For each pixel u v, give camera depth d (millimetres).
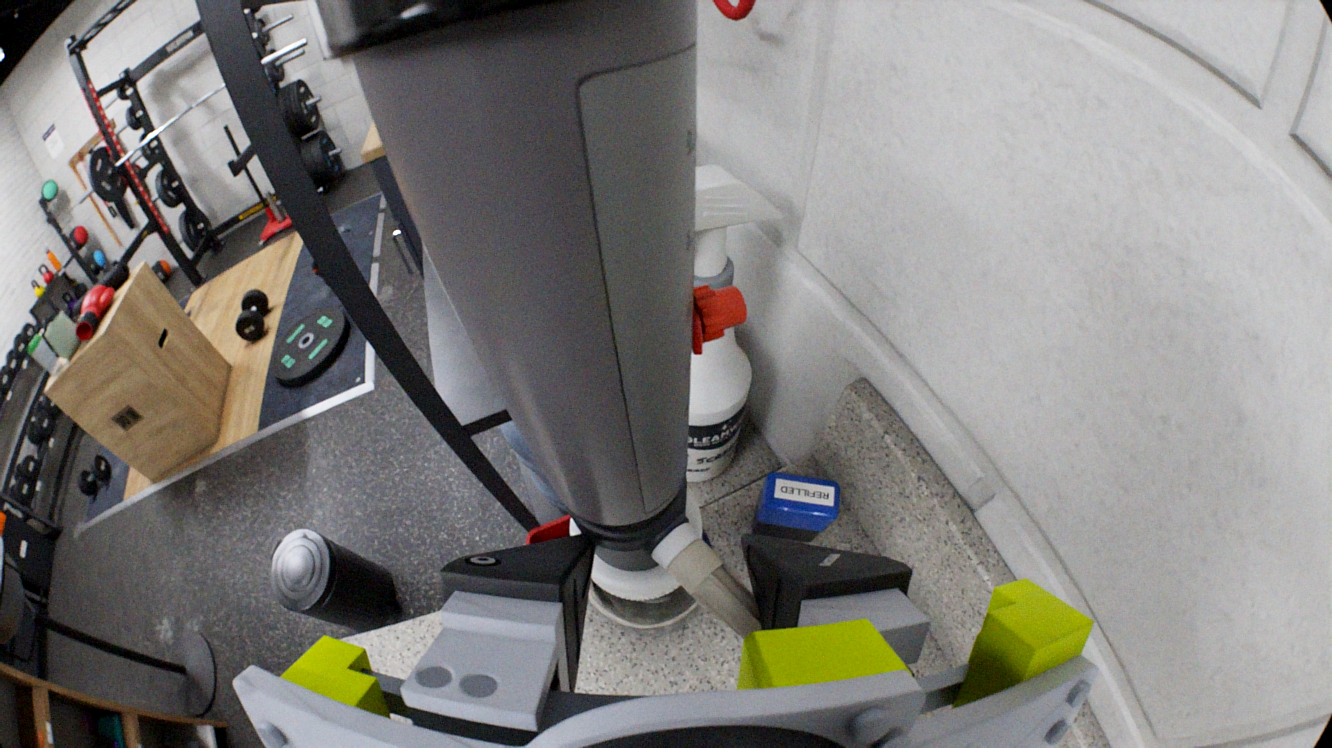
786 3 188
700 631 254
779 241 310
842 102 192
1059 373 135
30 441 839
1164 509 91
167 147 1824
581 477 82
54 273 1260
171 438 1179
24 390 889
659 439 79
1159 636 85
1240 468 57
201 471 1264
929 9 120
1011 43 98
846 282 252
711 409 323
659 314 56
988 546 189
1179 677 68
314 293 1922
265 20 1724
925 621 65
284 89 2013
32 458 780
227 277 2181
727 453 397
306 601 742
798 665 52
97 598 760
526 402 64
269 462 1309
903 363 234
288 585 755
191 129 1890
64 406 700
